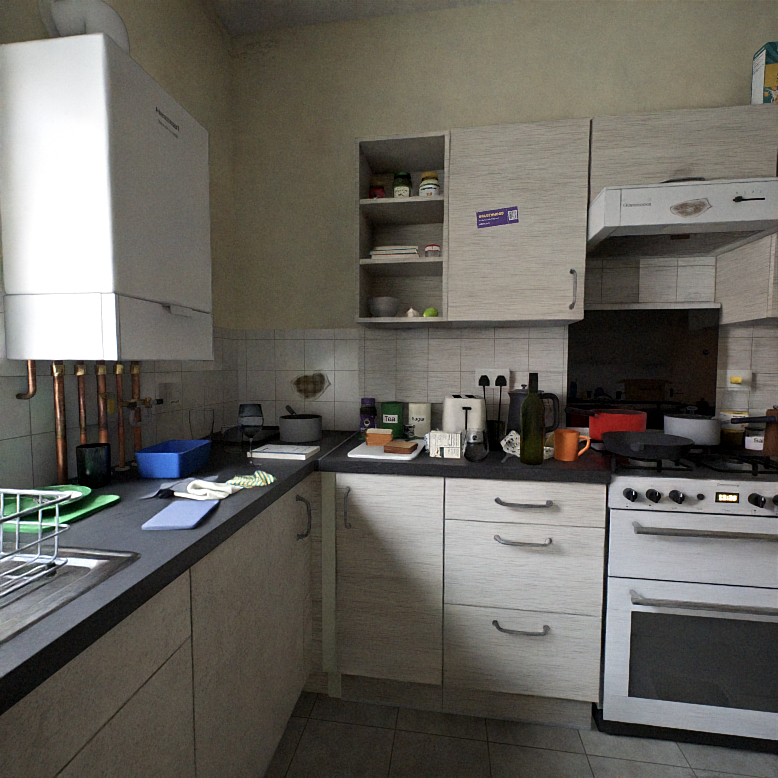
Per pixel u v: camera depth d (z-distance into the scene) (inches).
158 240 42.34
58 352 38.09
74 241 37.17
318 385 79.35
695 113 56.54
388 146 65.44
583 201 59.23
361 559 55.74
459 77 72.63
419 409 71.79
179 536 30.52
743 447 64.32
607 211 53.47
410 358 76.50
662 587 49.99
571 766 50.25
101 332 37.35
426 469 52.94
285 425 67.30
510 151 60.24
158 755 27.31
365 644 56.38
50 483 43.28
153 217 41.59
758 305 58.97
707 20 66.67
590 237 58.70
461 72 72.53
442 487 53.58
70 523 32.92
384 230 75.31
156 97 41.80
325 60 75.78
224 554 35.05
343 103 75.78
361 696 59.66
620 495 50.28
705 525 48.89
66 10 42.35
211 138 71.99
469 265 62.02
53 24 42.91
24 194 37.61
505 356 74.04
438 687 57.93
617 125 58.01
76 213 36.98
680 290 69.33
